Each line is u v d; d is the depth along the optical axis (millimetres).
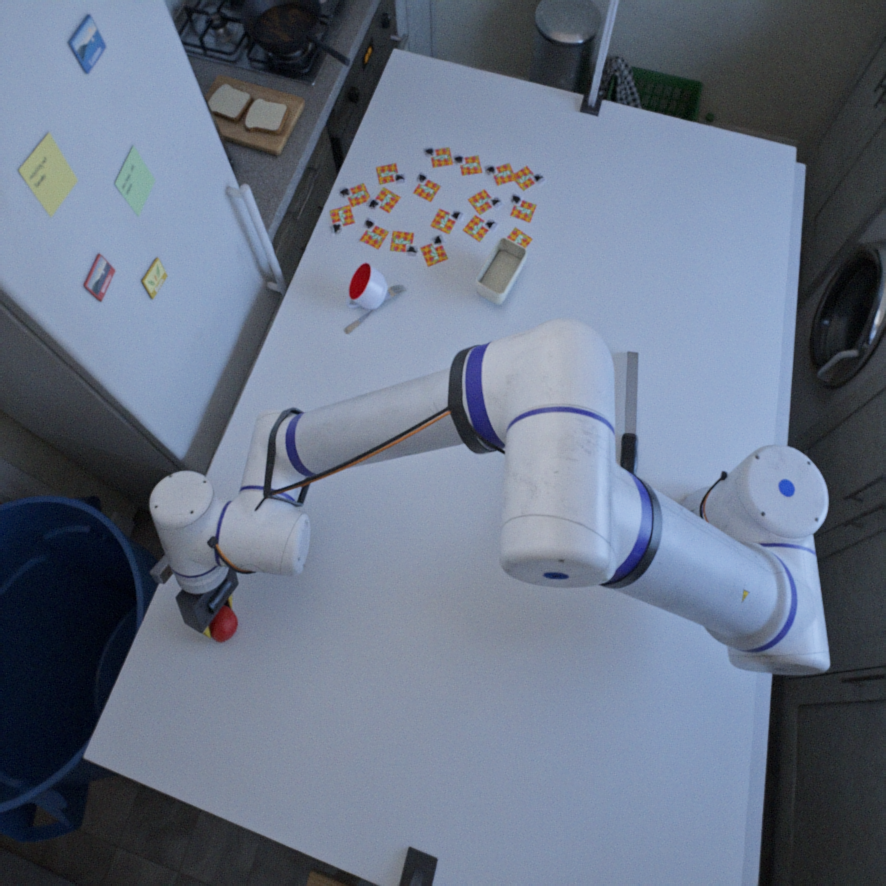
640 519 649
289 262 1788
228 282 1378
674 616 1194
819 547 1821
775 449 1014
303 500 992
